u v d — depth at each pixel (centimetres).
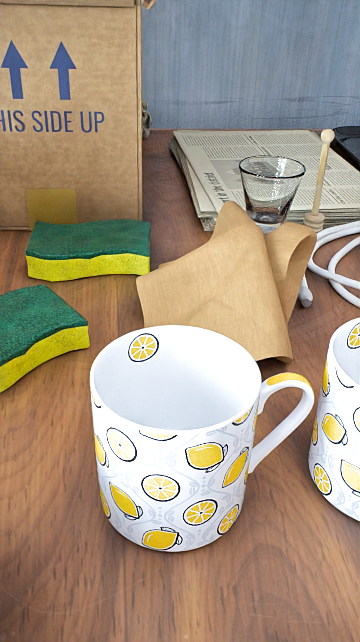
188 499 27.0
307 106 95.9
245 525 31.0
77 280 51.9
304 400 30.0
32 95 52.8
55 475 33.5
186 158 74.5
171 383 33.2
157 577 28.4
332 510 32.0
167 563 29.0
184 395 33.6
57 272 51.1
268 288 41.6
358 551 29.9
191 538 28.8
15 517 31.0
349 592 28.1
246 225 46.3
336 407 29.3
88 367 41.7
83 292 50.3
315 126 97.9
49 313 42.6
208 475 26.5
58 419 37.3
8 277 52.0
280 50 90.8
